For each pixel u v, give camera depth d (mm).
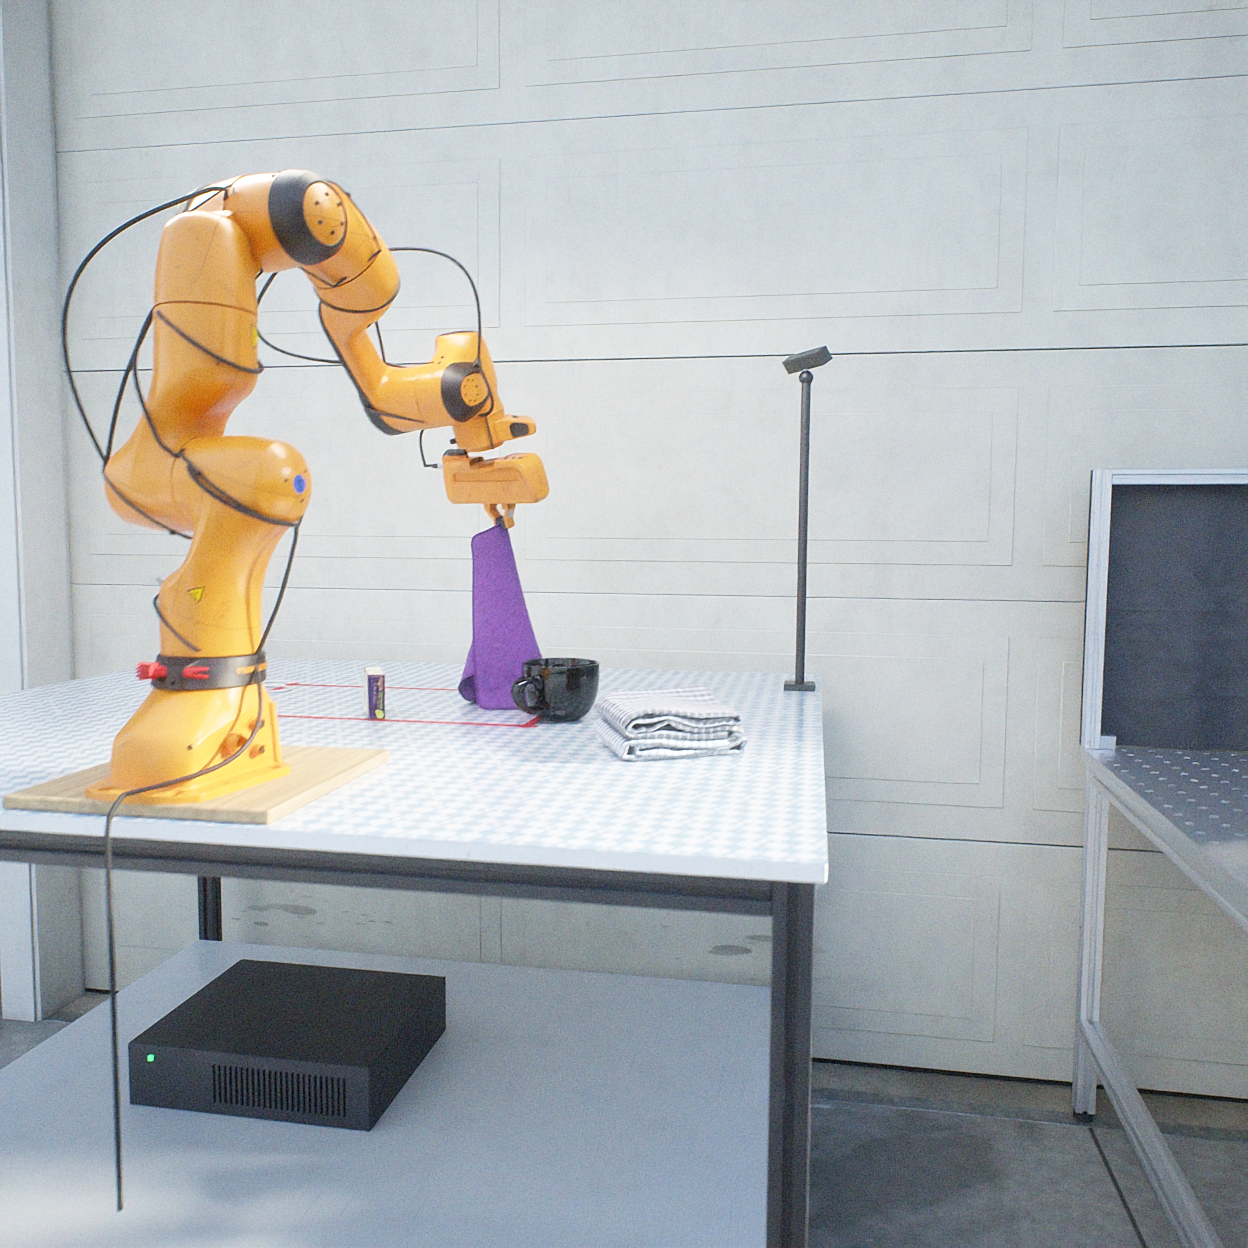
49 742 1455
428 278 2391
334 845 1030
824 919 2343
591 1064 1910
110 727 1568
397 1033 1798
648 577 2361
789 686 1984
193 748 1105
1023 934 2272
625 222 2302
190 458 1149
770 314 2262
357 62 2382
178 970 2304
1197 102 2086
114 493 1191
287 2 2400
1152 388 2137
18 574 2467
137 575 2591
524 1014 2106
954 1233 1803
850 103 2204
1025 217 2158
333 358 2451
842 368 2246
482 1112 1750
